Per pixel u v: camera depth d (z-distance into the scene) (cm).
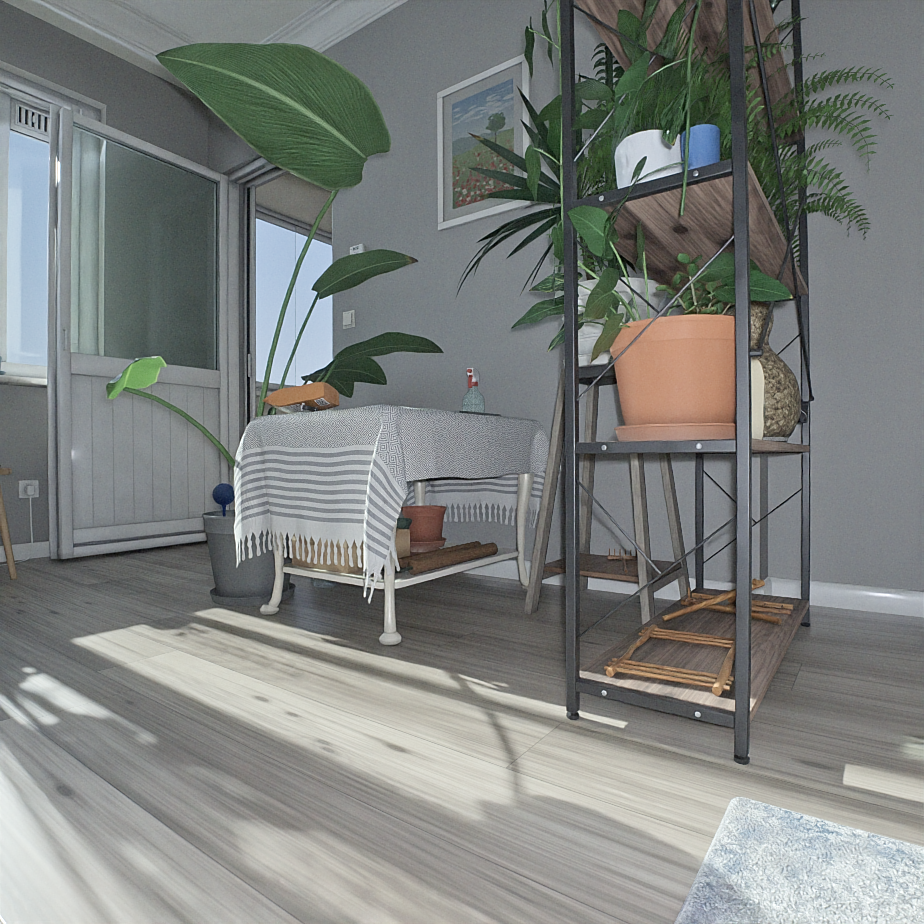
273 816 77.4
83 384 278.7
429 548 204.2
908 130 169.3
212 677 127.7
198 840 72.1
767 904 59.3
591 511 207.2
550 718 107.1
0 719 105.2
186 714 108.8
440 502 237.7
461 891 63.6
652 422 103.9
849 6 177.0
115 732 101.1
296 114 140.5
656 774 87.3
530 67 113.7
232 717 107.8
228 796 82.0
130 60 316.6
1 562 270.0
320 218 176.5
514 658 139.7
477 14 239.7
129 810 78.1
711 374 99.8
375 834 73.7
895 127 171.2
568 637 106.7
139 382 145.3
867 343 176.9
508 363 233.3
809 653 139.7
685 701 96.2
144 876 65.4
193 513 326.5
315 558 160.6
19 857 67.8
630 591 203.8
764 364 144.7
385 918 59.7
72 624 168.2
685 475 194.0
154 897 62.1
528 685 122.9
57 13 278.9
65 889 62.9
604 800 80.8
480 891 63.6
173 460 316.8
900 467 172.4
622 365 107.9
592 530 213.4
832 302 182.1
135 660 138.2
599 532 211.9
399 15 264.9
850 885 61.5
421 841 72.3
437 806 79.8
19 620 171.8
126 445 295.9
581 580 208.5
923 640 147.1
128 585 221.4
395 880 65.4
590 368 176.6
